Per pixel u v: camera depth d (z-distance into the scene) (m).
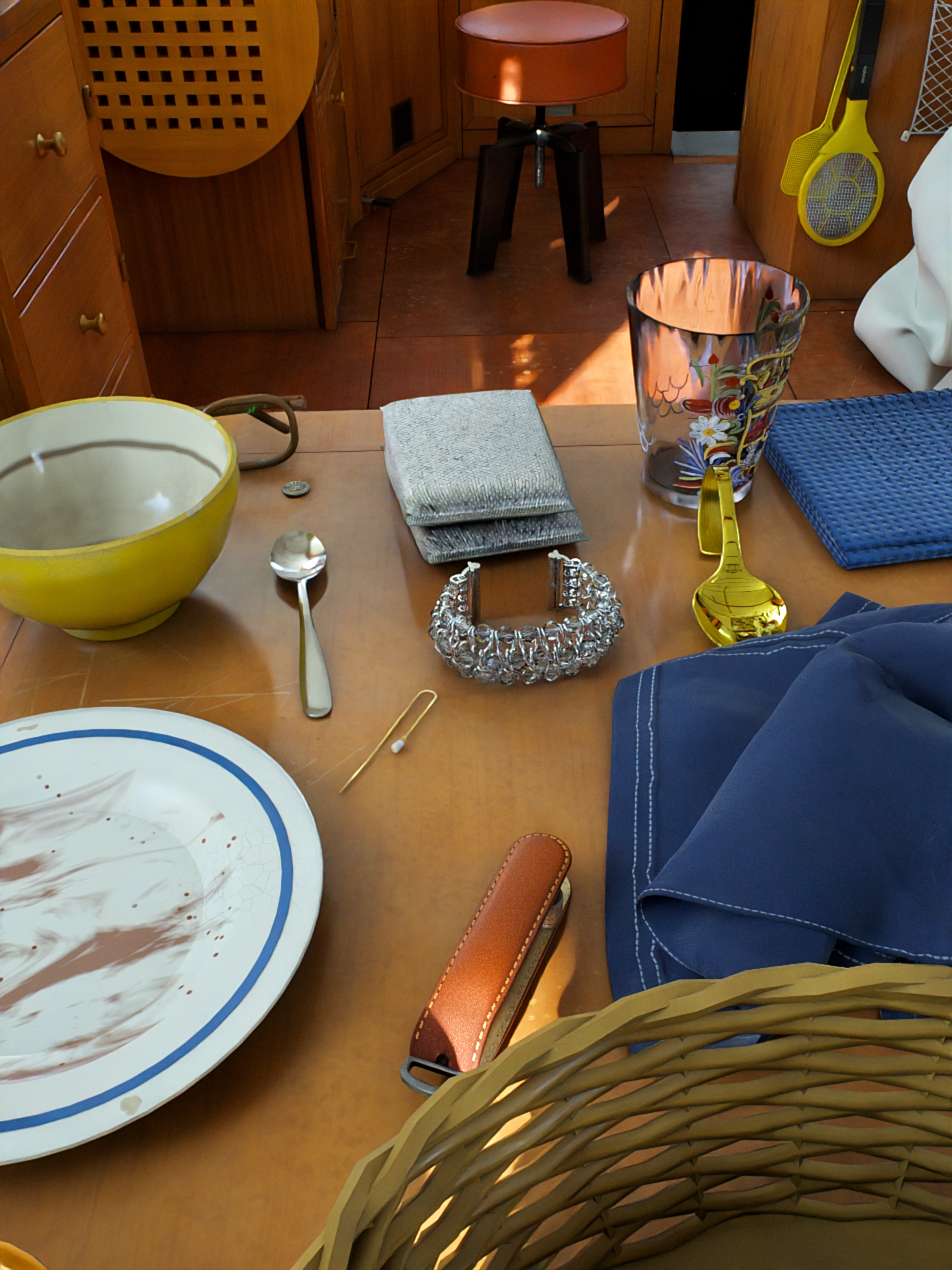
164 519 0.596
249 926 0.409
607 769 0.487
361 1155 0.362
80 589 0.496
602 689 0.525
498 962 0.387
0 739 0.480
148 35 2.060
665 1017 0.305
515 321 2.512
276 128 2.160
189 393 2.284
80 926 0.423
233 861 0.434
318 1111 0.373
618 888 0.436
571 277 2.681
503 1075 0.290
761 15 2.723
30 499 0.581
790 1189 0.338
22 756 0.474
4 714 0.518
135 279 2.422
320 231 2.360
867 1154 0.337
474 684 0.529
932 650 0.442
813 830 0.406
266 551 0.611
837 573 0.589
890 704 0.433
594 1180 0.322
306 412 0.725
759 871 0.402
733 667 0.508
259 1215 0.348
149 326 2.486
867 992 0.313
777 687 0.500
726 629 0.552
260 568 0.600
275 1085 0.380
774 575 0.588
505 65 2.378
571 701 0.519
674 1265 0.332
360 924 0.429
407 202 3.082
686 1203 0.336
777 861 0.402
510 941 0.394
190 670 0.539
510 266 2.743
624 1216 0.327
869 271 2.535
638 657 0.541
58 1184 0.356
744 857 0.406
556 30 2.362
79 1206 0.351
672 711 0.491
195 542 0.511
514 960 0.389
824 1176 0.336
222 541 0.545
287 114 2.146
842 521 0.604
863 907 0.398
